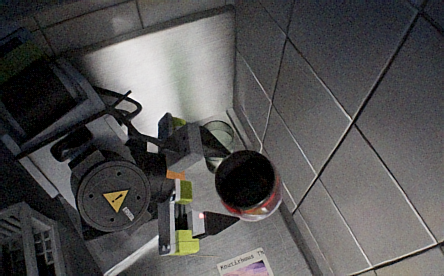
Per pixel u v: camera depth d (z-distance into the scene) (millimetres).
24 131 249
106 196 224
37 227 579
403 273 335
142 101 636
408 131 266
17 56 316
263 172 441
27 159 229
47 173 241
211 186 685
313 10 338
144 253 614
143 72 571
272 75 505
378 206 347
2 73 297
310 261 586
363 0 261
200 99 707
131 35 505
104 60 513
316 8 331
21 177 679
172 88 639
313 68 386
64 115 242
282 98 499
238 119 761
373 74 285
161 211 336
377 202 346
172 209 323
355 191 385
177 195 317
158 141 272
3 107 240
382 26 252
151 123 709
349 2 279
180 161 284
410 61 237
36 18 427
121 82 570
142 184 238
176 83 632
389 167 307
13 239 617
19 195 683
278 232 629
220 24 548
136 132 261
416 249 302
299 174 539
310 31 359
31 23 430
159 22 523
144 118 684
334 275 539
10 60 314
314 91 399
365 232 392
